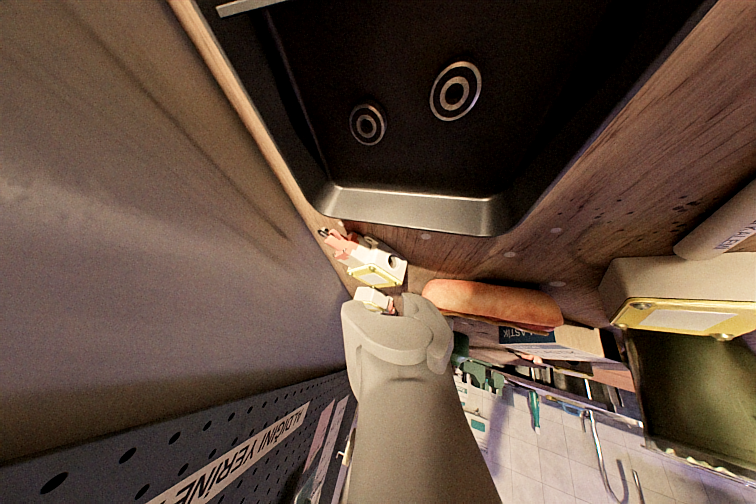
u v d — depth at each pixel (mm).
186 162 116
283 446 275
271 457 248
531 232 150
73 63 75
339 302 458
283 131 108
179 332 132
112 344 102
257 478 226
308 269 285
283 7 81
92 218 87
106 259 94
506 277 216
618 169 98
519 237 158
